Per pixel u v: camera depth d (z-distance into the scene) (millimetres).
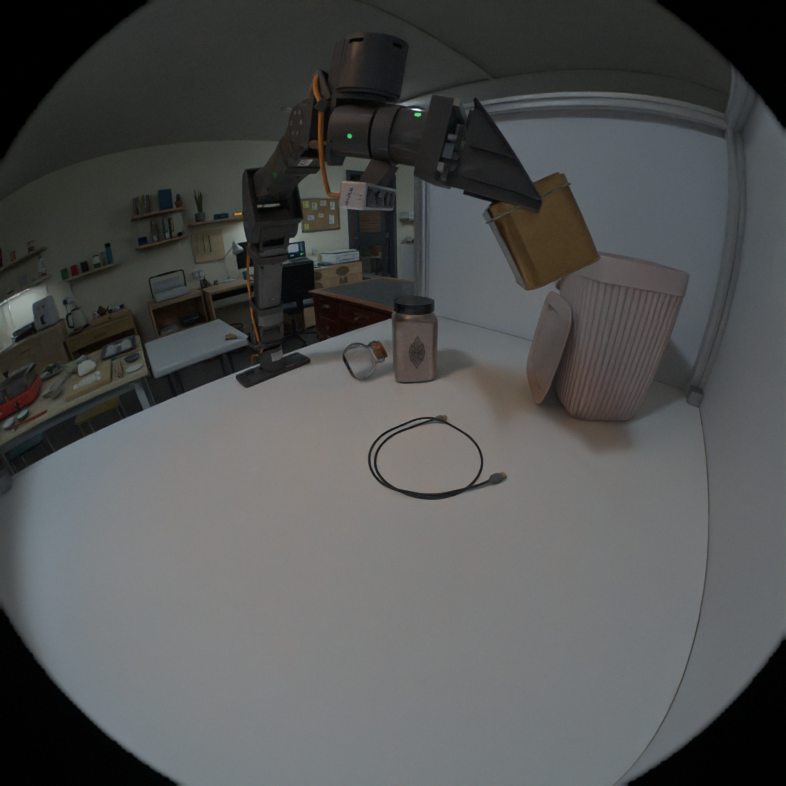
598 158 566
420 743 145
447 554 320
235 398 626
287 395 637
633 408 493
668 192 486
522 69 1411
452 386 663
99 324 2131
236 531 337
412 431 527
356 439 509
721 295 462
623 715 127
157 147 2103
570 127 572
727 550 207
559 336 529
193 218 2761
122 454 442
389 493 405
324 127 257
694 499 335
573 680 178
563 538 324
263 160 3059
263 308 598
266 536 335
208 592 259
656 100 367
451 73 1616
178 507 358
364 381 688
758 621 81
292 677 194
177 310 2976
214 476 420
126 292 2484
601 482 397
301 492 403
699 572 234
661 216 524
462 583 287
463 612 257
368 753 136
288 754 125
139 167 2064
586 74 1250
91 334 2046
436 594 277
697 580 226
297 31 968
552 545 317
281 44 1072
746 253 358
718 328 492
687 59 517
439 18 931
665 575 248
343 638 234
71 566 226
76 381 977
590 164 587
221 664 192
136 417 556
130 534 302
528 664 202
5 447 615
